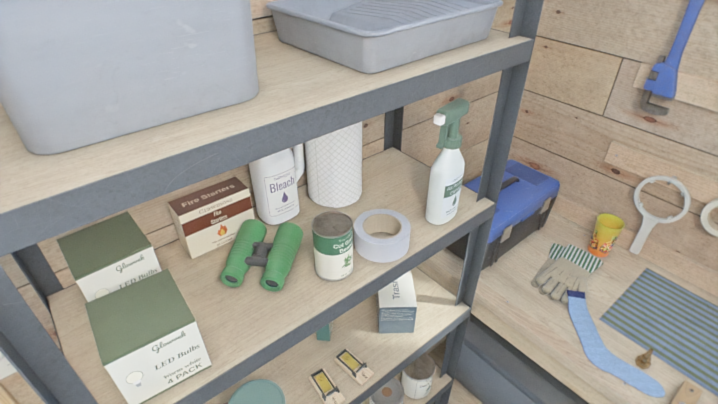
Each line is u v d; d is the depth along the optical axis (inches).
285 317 29.31
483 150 63.39
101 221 31.29
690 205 48.07
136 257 28.16
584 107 53.39
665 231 51.38
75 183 15.75
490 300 48.69
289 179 35.65
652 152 49.15
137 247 28.17
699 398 38.79
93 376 25.61
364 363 41.16
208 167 18.60
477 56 27.49
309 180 39.05
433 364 54.32
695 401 37.29
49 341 18.82
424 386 53.89
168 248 34.95
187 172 18.05
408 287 45.63
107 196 16.31
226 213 34.03
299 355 43.90
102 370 25.95
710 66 41.70
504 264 53.35
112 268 27.32
